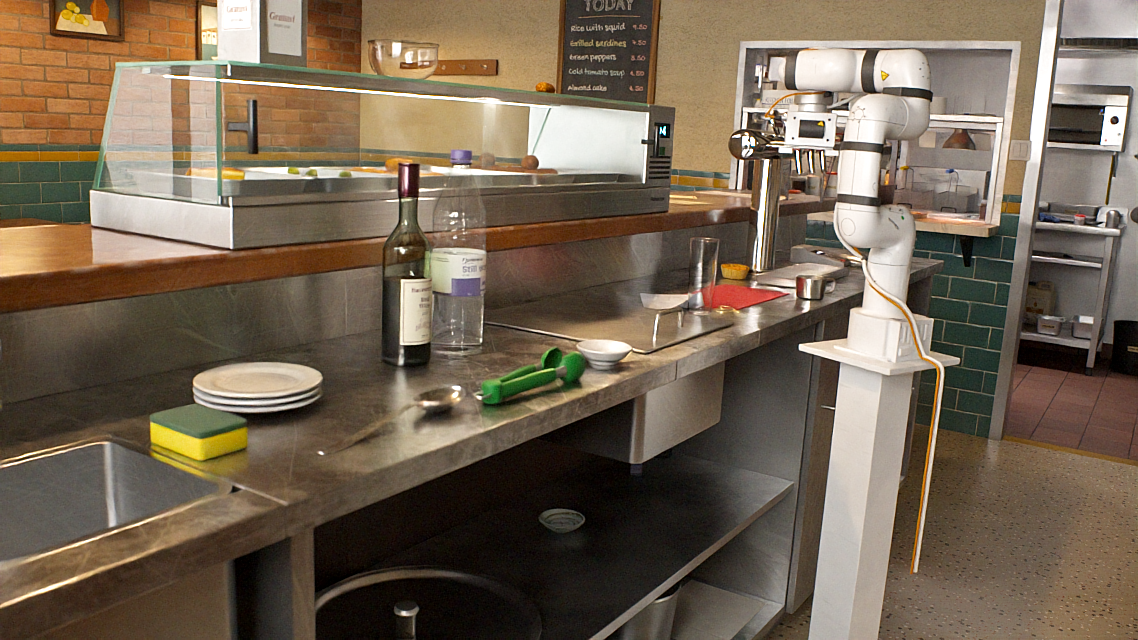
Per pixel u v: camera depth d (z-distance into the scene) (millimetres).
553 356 1407
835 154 1896
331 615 1542
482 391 1234
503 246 1726
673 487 2201
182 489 954
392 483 1001
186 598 872
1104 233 5338
